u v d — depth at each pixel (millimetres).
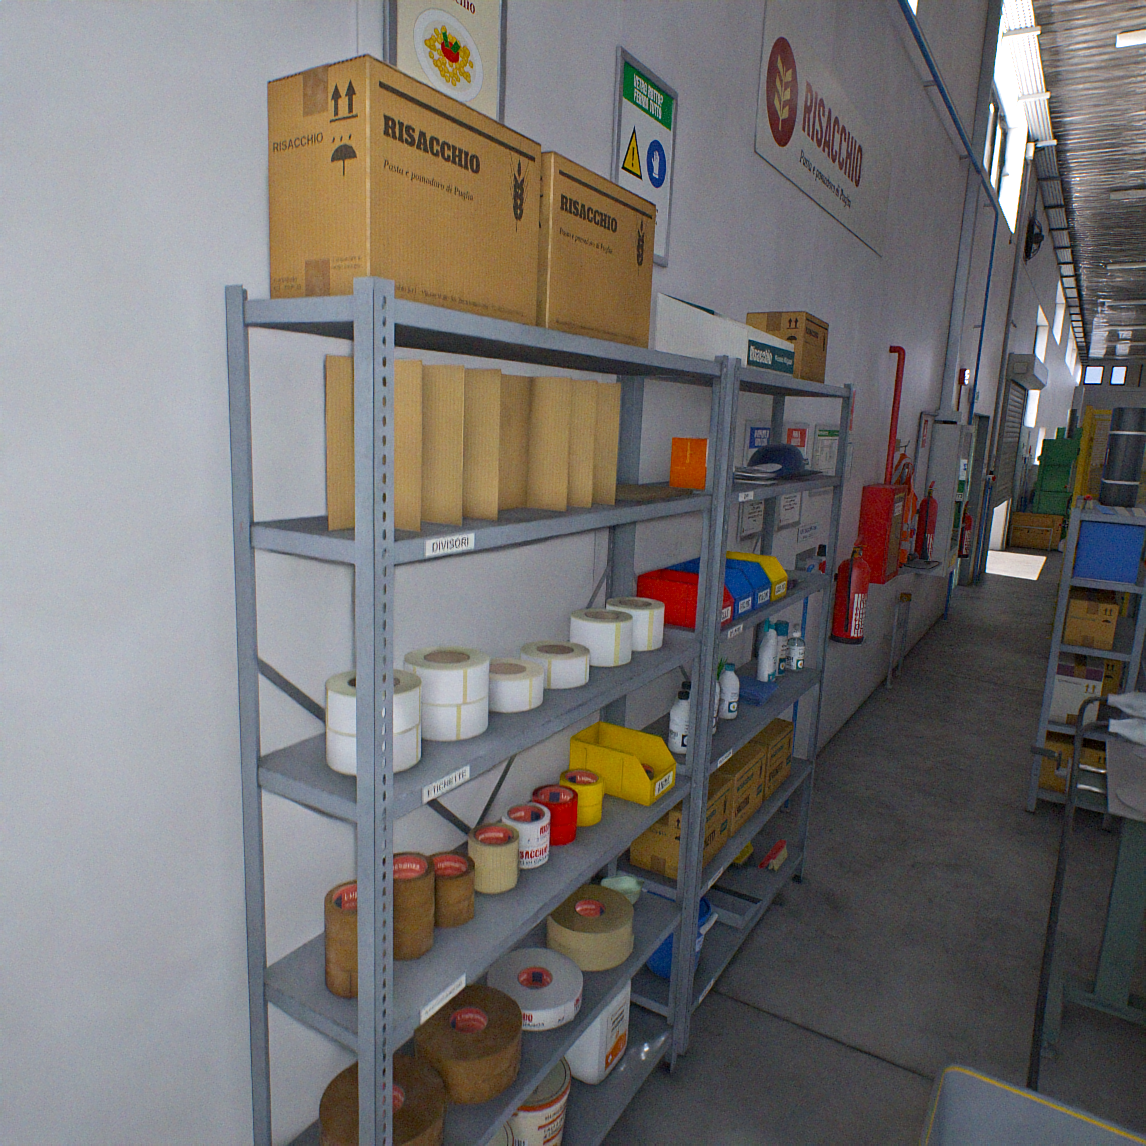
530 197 1389
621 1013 2236
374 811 1191
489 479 1420
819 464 4052
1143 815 2319
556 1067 1999
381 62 1094
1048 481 13938
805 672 3280
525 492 1643
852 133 3788
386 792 1204
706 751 2304
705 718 2289
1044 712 4099
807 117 3262
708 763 2330
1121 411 4277
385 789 1202
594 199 1553
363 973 1251
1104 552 3904
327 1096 1519
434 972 1437
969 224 6542
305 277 1173
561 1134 1977
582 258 1546
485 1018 1745
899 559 5252
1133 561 3850
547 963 1992
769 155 2983
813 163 3394
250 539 1256
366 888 1221
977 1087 1647
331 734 1316
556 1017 1850
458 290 1269
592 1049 2164
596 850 1865
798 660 3261
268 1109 1485
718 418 2067
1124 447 4278
